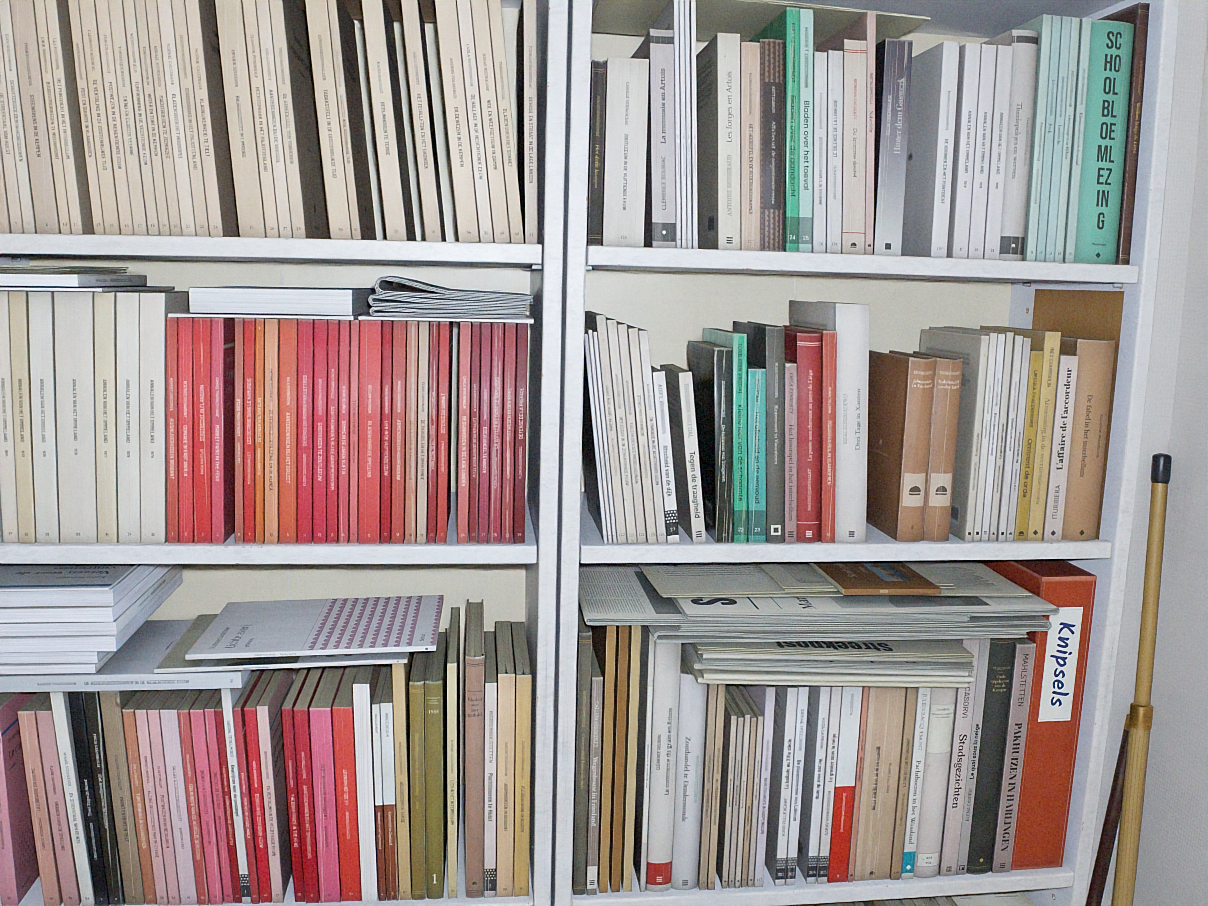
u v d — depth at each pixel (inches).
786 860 44.03
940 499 42.12
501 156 38.16
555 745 42.65
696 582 43.47
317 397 38.77
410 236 40.86
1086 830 44.84
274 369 38.39
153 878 41.08
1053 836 45.39
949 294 51.36
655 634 40.29
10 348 37.35
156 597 44.35
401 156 40.00
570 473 39.74
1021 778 44.72
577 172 38.00
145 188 37.02
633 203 38.82
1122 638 56.80
